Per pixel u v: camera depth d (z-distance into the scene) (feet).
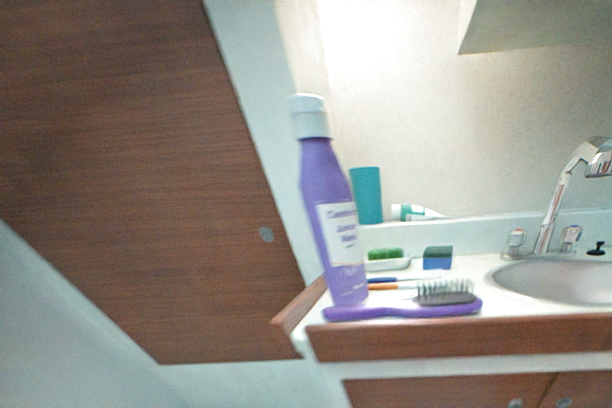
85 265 1.525
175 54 0.939
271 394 2.458
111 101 1.028
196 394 2.460
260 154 1.148
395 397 1.180
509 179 1.839
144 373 2.176
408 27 1.484
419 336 0.823
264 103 1.032
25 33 0.906
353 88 1.680
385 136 1.810
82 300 1.702
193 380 2.307
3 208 1.306
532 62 1.468
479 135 1.714
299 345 0.916
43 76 0.979
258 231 1.384
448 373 1.059
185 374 2.247
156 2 0.858
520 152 1.732
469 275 1.429
